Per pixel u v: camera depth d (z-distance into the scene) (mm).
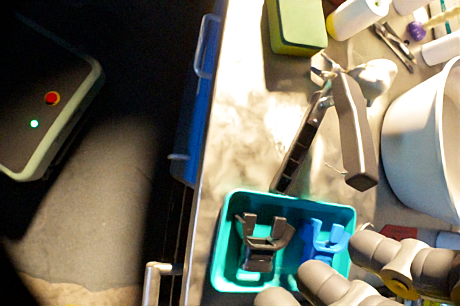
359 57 359
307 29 283
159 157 1063
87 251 897
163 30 1141
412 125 293
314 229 248
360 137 184
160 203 1039
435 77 303
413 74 413
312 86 315
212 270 214
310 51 297
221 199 248
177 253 586
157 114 1083
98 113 985
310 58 319
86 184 933
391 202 347
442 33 446
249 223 232
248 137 269
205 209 240
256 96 280
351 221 290
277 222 243
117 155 996
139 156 1030
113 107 1013
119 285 926
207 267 233
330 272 77
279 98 292
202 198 240
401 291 69
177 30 1169
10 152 638
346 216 297
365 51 366
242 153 264
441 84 260
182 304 227
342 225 297
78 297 854
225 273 235
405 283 66
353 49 356
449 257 58
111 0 1057
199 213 237
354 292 69
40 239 831
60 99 718
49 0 942
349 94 218
